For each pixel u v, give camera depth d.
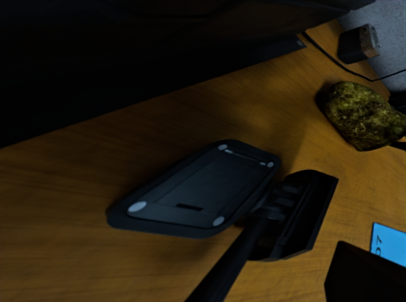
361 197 0.170
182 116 0.078
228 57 0.106
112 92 0.062
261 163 0.068
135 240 0.055
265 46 0.137
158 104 0.073
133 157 0.062
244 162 0.064
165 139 0.070
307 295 0.092
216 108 0.091
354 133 0.153
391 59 0.405
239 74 0.111
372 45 0.235
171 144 0.071
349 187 0.160
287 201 0.074
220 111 0.092
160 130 0.070
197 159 0.055
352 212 0.150
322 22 0.146
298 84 0.158
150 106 0.071
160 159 0.067
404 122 0.170
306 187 0.081
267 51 0.136
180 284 0.059
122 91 0.064
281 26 0.098
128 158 0.061
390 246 0.175
